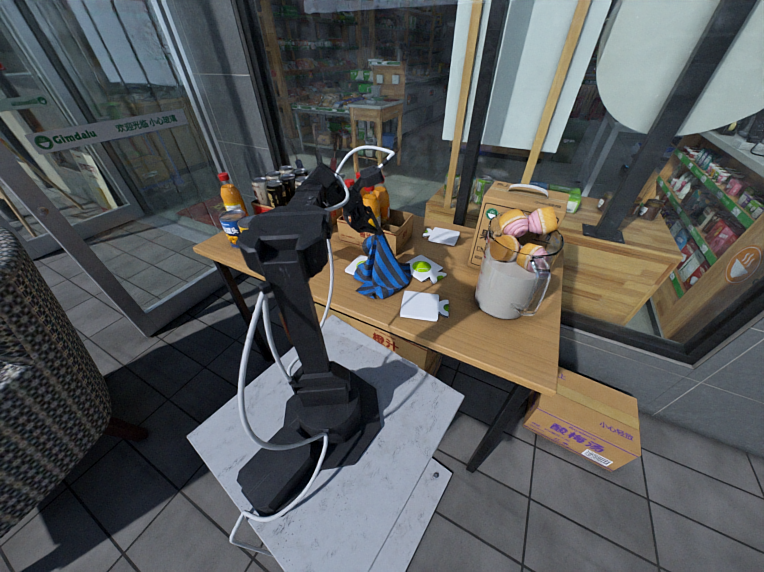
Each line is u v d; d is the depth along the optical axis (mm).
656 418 1232
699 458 1109
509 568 878
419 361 1061
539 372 597
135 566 883
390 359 702
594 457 1079
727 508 985
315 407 526
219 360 1478
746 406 1015
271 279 316
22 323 730
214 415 596
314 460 522
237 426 578
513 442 1163
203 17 1115
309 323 374
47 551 908
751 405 1004
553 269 874
